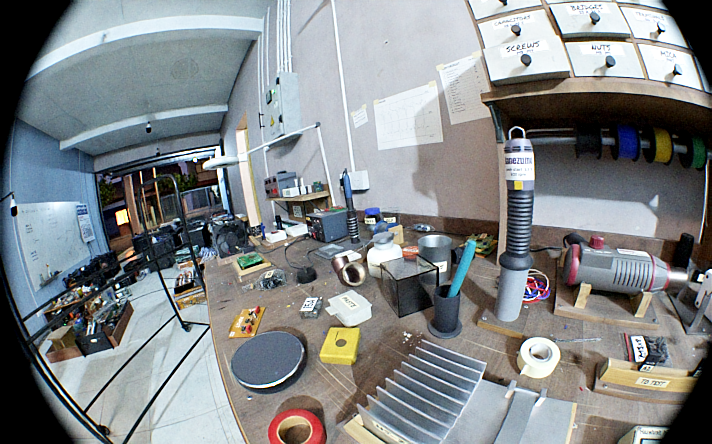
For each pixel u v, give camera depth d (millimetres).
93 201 2410
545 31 177
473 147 596
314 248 740
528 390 106
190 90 2494
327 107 1081
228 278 539
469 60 502
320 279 502
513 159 206
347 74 903
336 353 243
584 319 193
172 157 5492
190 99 2781
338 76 952
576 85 183
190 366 895
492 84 294
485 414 108
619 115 209
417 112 704
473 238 565
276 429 130
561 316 225
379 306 369
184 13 918
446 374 144
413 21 573
